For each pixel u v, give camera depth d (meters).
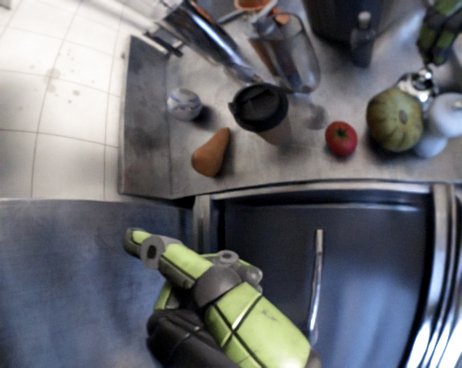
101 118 0.364
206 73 0.365
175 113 0.379
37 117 0.267
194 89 0.401
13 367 0.210
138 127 0.413
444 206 0.093
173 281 0.086
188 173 0.457
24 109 0.244
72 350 0.281
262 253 0.473
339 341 0.335
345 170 0.221
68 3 0.192
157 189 0.472
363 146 0.185
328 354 0.353
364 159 0.190
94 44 0.297
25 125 0.255
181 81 0.424
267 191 0.341
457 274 0.085
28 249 0.231
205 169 0.361
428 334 0.116
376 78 0.116
